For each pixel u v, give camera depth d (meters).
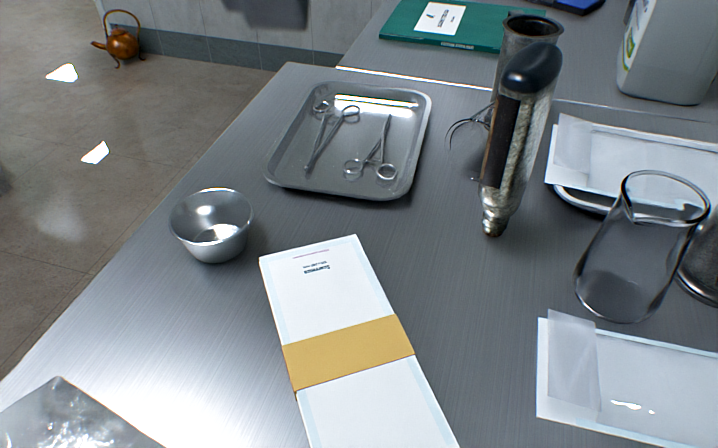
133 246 0.536
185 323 0.466
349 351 0.425
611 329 0.462
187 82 2.616
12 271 1.680
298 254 0.507
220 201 0.545
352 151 0.660
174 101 2.477
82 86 2.585
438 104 0.748
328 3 2.364
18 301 1.590
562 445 0.385
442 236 0.549
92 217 1.872
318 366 0.415
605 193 0.569
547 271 0.513
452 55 0.911
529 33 0.655
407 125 0.705
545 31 0.642
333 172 0.628
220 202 0.546
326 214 0.573
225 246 0.496
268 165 0.609
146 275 0.507
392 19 0.998
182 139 2.240
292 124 0.674
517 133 0.423
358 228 0.557
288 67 0.832
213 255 0.502
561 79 0.848
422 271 0.512
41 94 2.525
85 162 2.117
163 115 2.384
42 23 3.162
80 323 0.465
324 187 0.576
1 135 2.260
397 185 0.610
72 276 1.665
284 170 0.630
